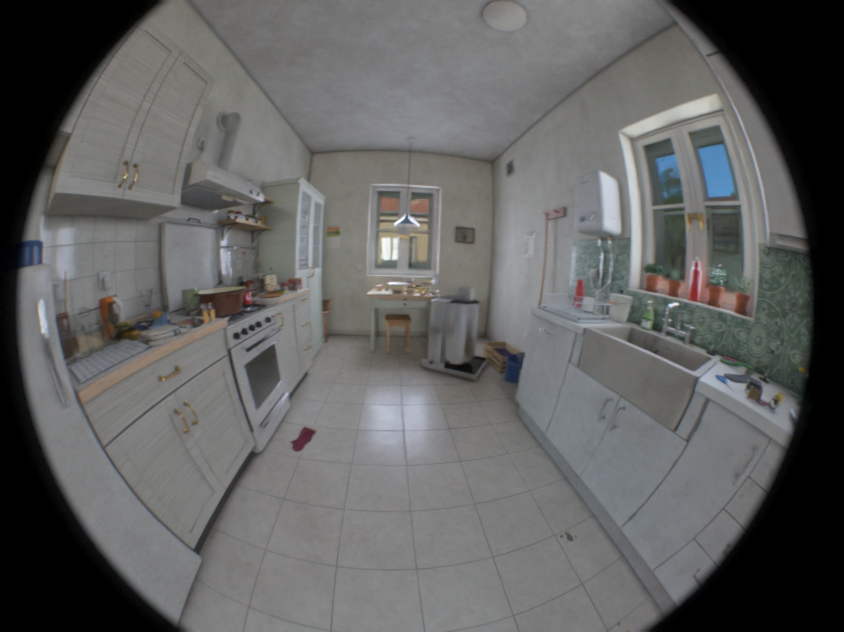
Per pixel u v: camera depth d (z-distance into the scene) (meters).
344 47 0.923
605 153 1.065
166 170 0.476
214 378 0.751
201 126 0.745
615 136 0.907
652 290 0.910
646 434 0.477
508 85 1.321
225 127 0.986
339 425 1.472
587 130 1.159
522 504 0.812
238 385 0.927
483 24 0.661
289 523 0.641
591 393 0.849
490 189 3.248
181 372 0.541
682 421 0.331
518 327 2.652
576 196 1.253
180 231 0.856
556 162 1.685
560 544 0.509
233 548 0.377
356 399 1.832
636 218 0.995
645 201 0.940
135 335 0.417
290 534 0.582
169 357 0.487
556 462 1.048
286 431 1.303
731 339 0.313
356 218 3.179
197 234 1.022
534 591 0.310
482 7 0.499
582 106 1.094
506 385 2.121
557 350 1.165
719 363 0.324
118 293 0.449
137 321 0.580
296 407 1.600
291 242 1.945
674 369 0.414
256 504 0.678
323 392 1.880
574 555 0.417
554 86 1.138
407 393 1.984
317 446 1.226
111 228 0.341
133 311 0.560
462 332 2.287
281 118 1.733
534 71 1.036
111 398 0.192
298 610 0.213
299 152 2.446
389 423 1.552
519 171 2.411
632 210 0.982
